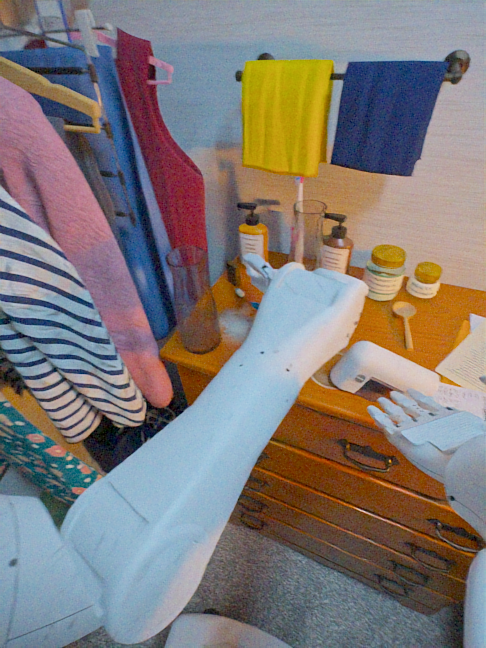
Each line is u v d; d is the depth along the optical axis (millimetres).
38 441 589
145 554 228
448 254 774
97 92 572
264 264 552
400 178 715
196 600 1196
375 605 1158
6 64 533
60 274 461
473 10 520
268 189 853
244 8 639
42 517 207
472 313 718
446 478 266
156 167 805
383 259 697
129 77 692
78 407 663
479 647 142
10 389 1057
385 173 578
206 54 715
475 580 161
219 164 864
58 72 574
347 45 612
